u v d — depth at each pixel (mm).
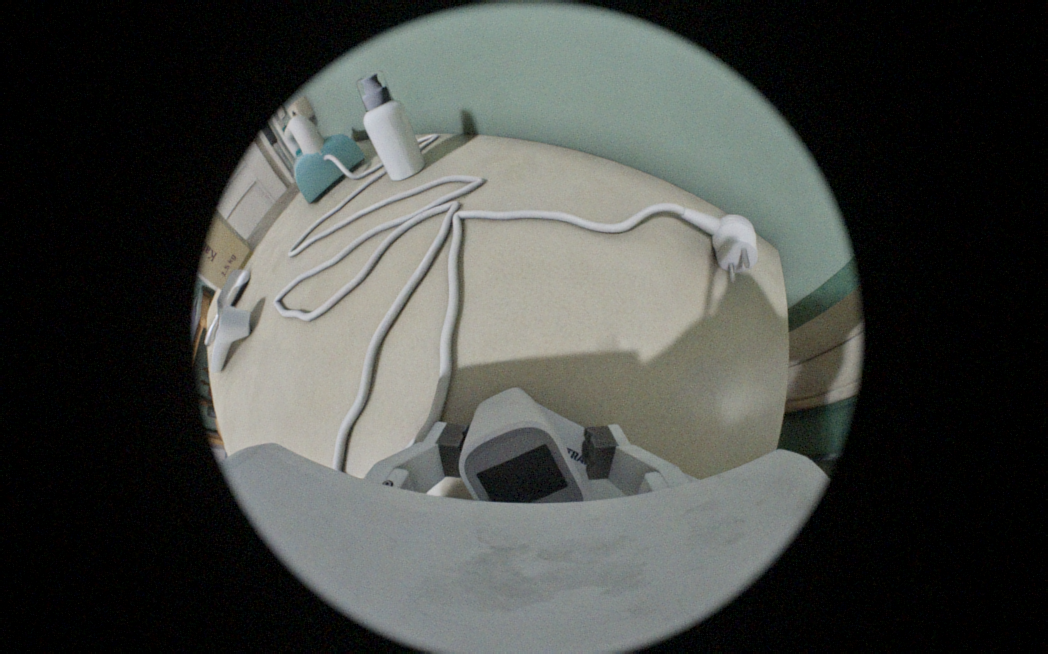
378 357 134
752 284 143
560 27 85
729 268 137
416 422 119
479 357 132
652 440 110
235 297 169
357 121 269
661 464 63
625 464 73
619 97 139
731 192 156
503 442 72
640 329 133
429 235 171
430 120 245
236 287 163
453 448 78
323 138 173
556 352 131
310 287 163
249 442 107
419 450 71
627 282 146
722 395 114
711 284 144
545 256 156
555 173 196
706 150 139
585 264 152
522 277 150
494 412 88
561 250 158
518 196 183
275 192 754
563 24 81
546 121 198
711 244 159
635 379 123
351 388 127
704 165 153
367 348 137
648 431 112
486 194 187
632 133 168
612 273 149
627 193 182
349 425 114
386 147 167
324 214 210
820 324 295
